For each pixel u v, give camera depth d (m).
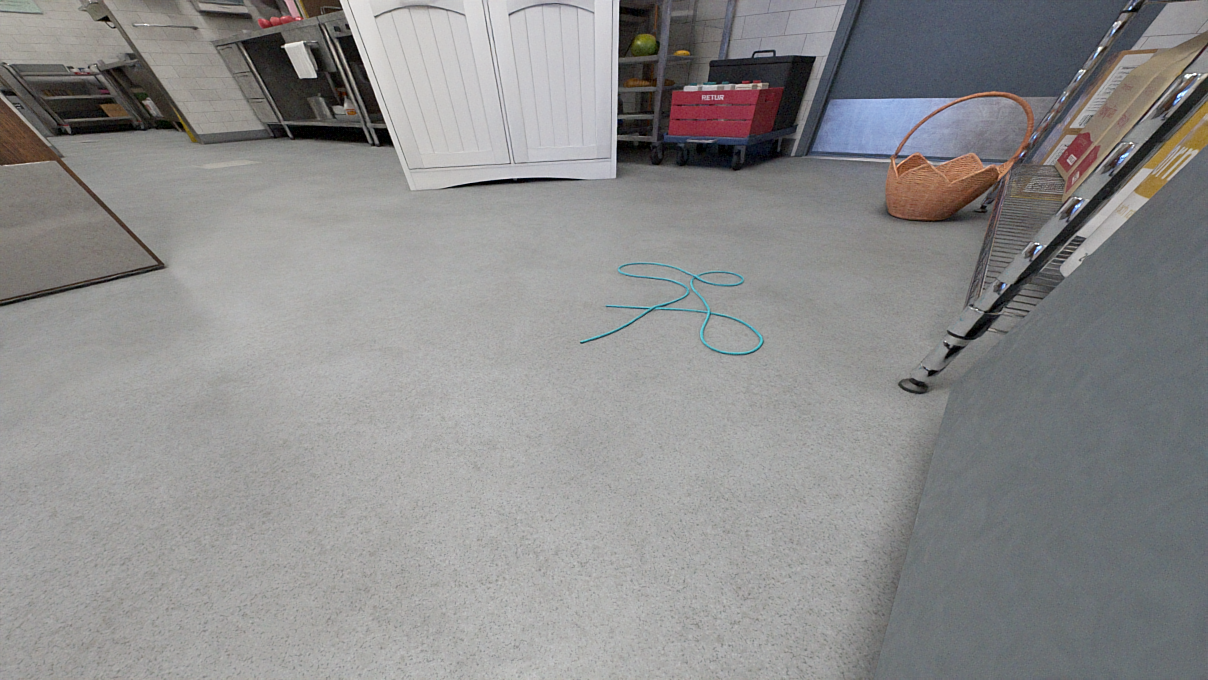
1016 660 0.135
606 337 0.671
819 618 0.313
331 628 0.318
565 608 0.325
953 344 0.467
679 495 0.410
